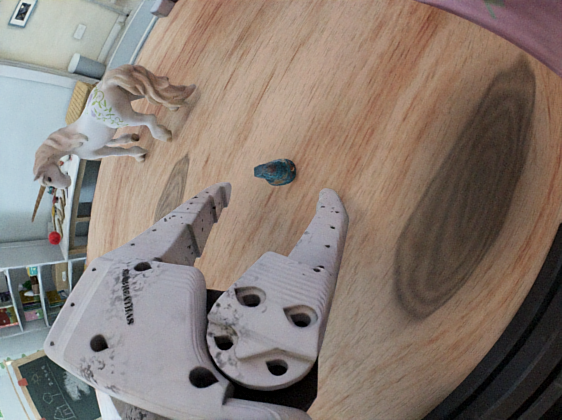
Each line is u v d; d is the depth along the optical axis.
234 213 0.155
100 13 1.467
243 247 0.152
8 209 0.956
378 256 0.117
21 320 1.122
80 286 0.050
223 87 0.158
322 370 0.131
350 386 0.123
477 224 0.095
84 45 1.566
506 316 0.085
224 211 0.158
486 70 0.086
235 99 0.153
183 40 0.180
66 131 0.128
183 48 0.179
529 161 0.079
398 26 0.105
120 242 0.225
